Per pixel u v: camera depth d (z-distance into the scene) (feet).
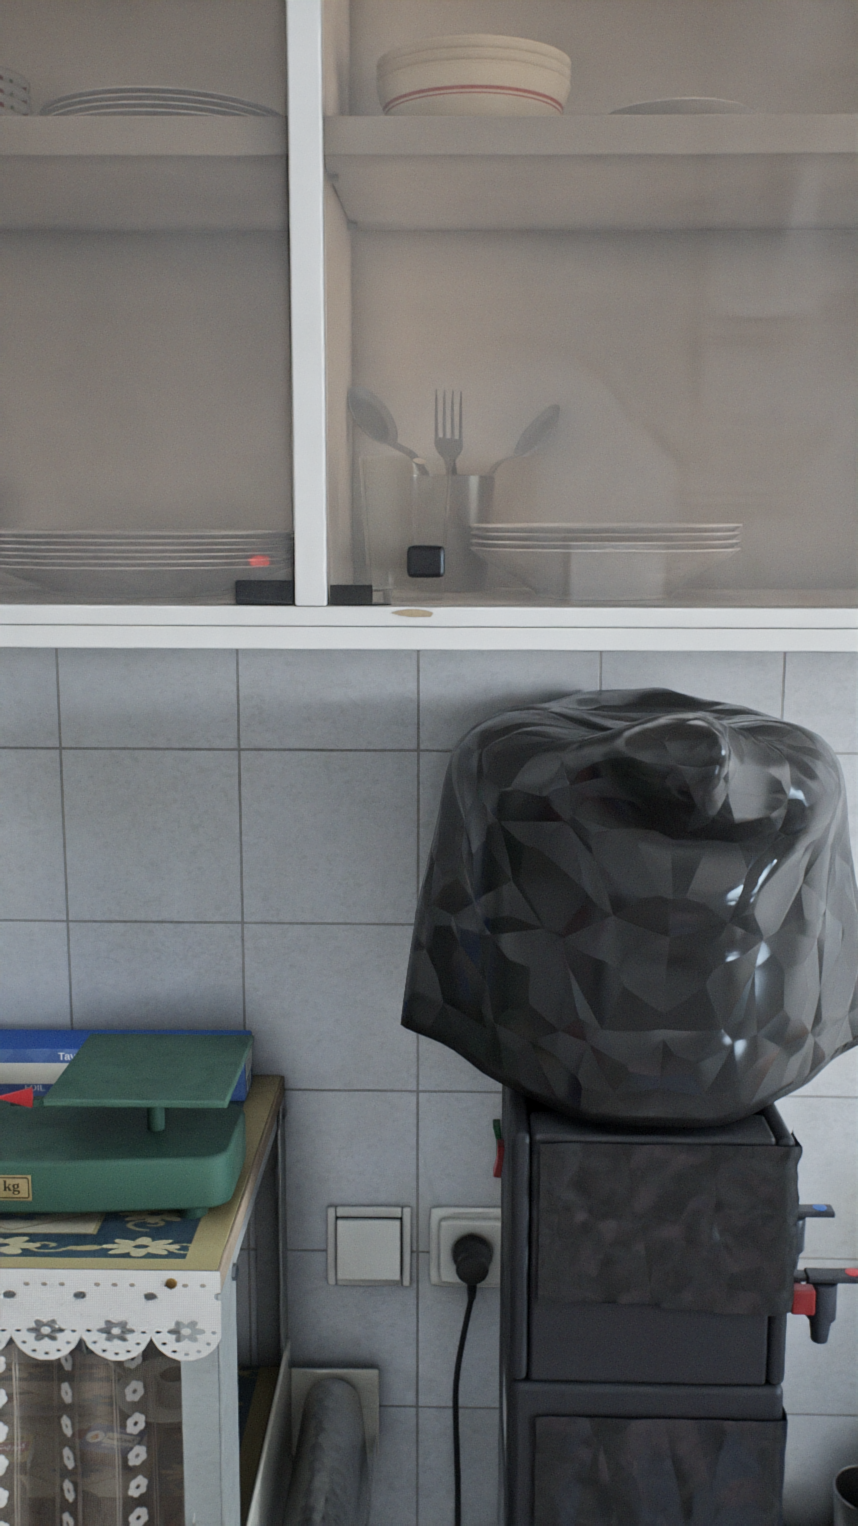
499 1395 4.196
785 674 4.237
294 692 4.282
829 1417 4.642
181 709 4.299
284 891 4.388
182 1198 3.525
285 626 3.294
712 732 2.924
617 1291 3.365
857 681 4.235
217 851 4.371
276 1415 4.249
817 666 4.231
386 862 4.364
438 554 3.178
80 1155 3.524
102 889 4.401
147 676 4.284
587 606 3.319
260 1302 4.598
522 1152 3.320
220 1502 3.420
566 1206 3.324
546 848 3.239
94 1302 3.335
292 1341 4.644
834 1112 4.466
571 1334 3.395
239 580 3.283
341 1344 4.641
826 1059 3.526
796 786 3.147
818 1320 3.611
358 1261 4.541
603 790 3.127
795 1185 3.313
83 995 4.460
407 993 3.690
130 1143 3.591
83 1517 3.762
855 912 3.557
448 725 4.287
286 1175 4.546
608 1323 3.388
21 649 4.280
